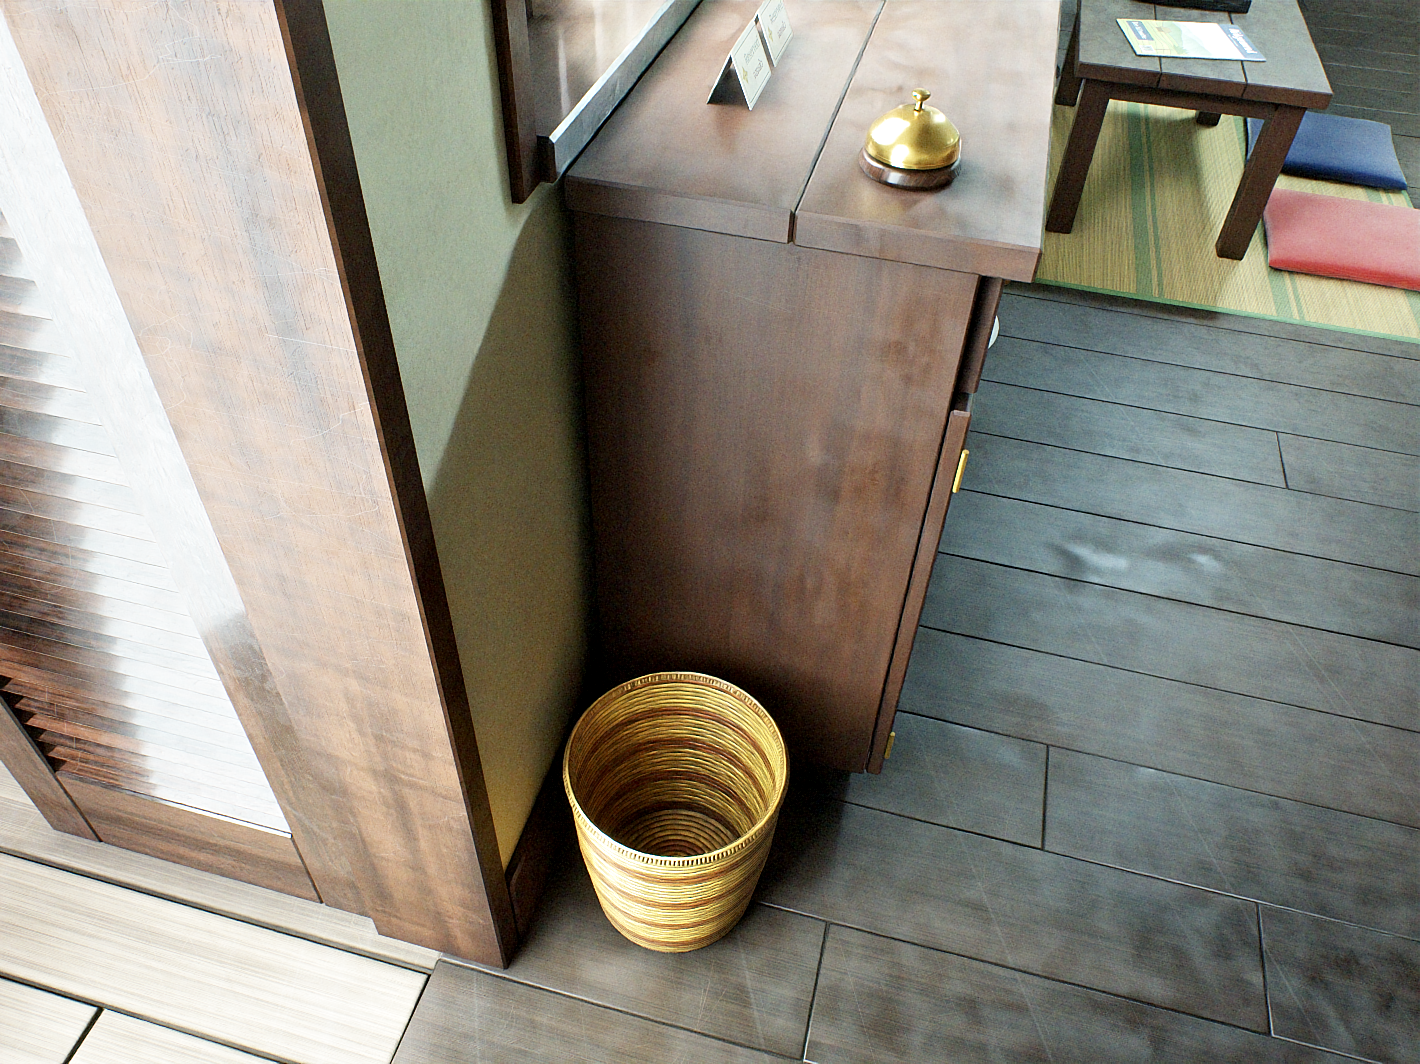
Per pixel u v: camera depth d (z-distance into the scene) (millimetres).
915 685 1612
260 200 602
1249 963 1322
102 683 1087
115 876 1355
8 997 1245
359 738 990
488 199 821
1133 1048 1245
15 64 598
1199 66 2306
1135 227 2640
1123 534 1861
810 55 1113
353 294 639
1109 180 2816
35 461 860
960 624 1702
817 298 946
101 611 992
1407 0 3941
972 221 871
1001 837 1435
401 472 747
